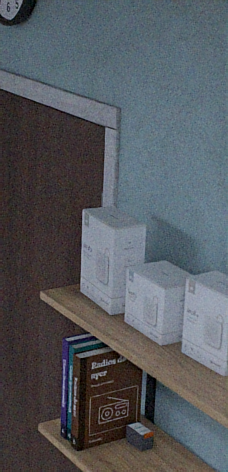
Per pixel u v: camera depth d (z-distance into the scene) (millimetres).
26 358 2884
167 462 2145
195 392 1742
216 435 2120
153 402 2309
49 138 2572
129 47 2192
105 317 2051
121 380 2182
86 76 2366
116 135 2271
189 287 1848
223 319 1781
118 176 2308
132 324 2007
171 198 2137
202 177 2032
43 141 2603
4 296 2953
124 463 2134
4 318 2975
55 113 2526
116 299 2057
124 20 2194
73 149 2474
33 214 2713
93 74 2338
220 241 2011
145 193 2221
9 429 3062
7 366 3007
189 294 1851
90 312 2074
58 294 2165
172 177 2123
